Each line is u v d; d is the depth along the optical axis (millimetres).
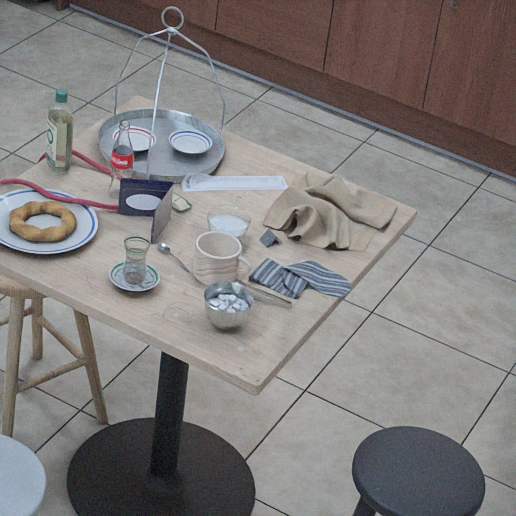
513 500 3805
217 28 5448
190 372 4053
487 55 4958
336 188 3371
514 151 5126
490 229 4884
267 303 3071
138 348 4109
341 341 4264
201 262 3074
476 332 4392
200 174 3426
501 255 4762
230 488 3677
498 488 3835
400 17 5061
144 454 3727
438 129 5238
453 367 4235
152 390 3968
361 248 3287
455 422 4032
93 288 3031
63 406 3865
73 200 3234
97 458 3701
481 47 4957
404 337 4322
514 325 4449
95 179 3377
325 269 3198
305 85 5438
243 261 3081
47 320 3875
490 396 4148
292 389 4053
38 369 3975
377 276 4565
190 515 3576
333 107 5414
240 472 3734
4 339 4060
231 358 2903
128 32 5712
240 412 3943
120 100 5259
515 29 4871
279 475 3761
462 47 4992
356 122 5366
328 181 3429
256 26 5362
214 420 3902
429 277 4599
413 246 4734
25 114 5085
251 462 3787
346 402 4039
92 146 3495
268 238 3248
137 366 4043
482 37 4941
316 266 3191
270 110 5351
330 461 3832
